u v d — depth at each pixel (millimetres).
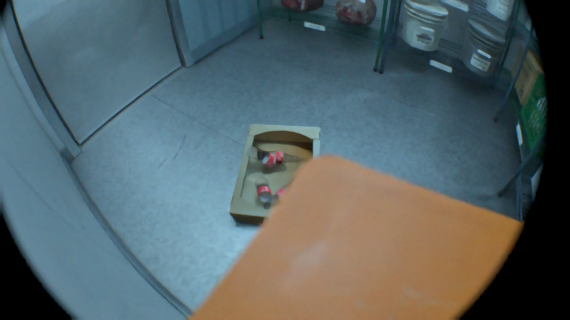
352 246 294
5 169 229
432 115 1203
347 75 1513
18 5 607
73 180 904
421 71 1522
